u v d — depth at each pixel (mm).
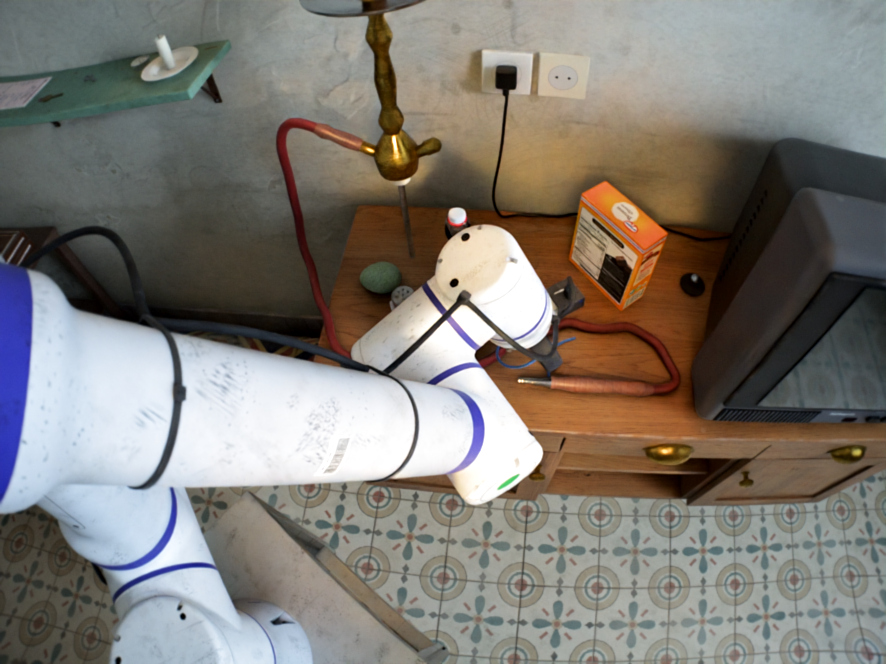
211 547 806
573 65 793
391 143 746
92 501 414
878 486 1305
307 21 772
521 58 795
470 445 485
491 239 579
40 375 160
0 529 1331
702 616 1178
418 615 1235
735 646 1121
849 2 600
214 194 1162
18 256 1174
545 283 999
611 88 831
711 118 842
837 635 1100
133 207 1217
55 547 1305
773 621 1142
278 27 782
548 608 1230
